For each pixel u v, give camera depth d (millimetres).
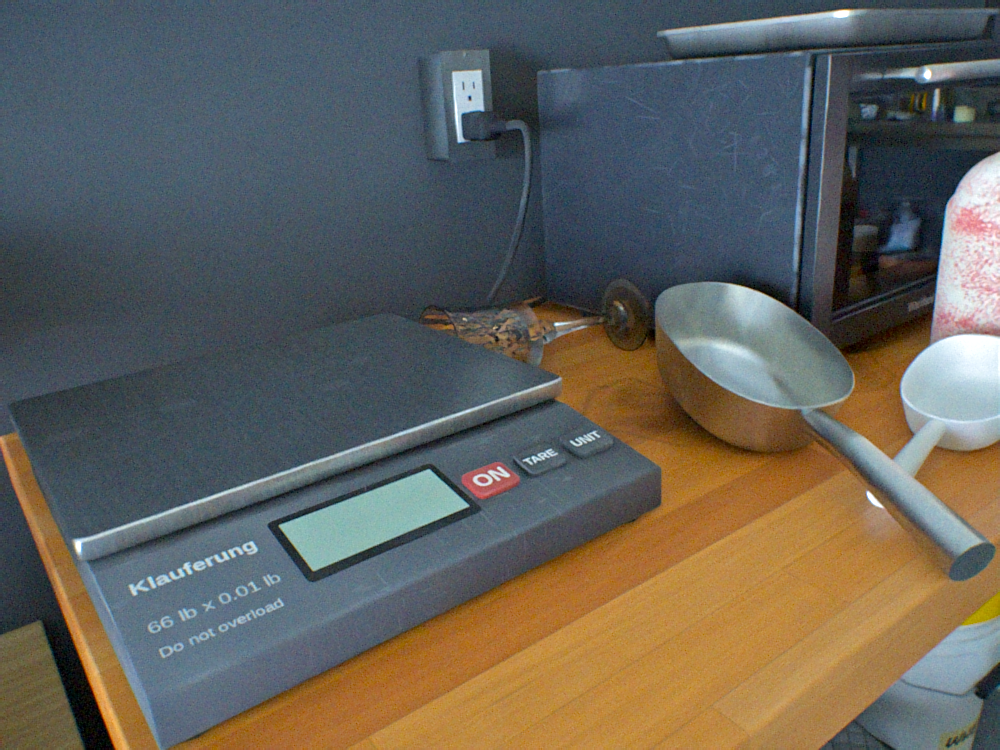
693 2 1029
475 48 856
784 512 481
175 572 377
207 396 541
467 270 921
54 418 520
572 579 431
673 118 694
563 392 685
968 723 1309
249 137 739
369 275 847
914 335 766
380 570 385
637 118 726
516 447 483
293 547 396
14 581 711
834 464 534
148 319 725
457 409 492
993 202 587
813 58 583
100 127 665
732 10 1075
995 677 1265
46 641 698
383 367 574
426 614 390
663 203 727
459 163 879
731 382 632
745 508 488
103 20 647
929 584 408
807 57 582
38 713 616
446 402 504
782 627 384
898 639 393
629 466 472
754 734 327
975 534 404
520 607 411
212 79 707
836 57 576
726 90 644
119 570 376
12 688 644
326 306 826
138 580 371
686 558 442
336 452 444
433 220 877
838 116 595
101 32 649
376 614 372
